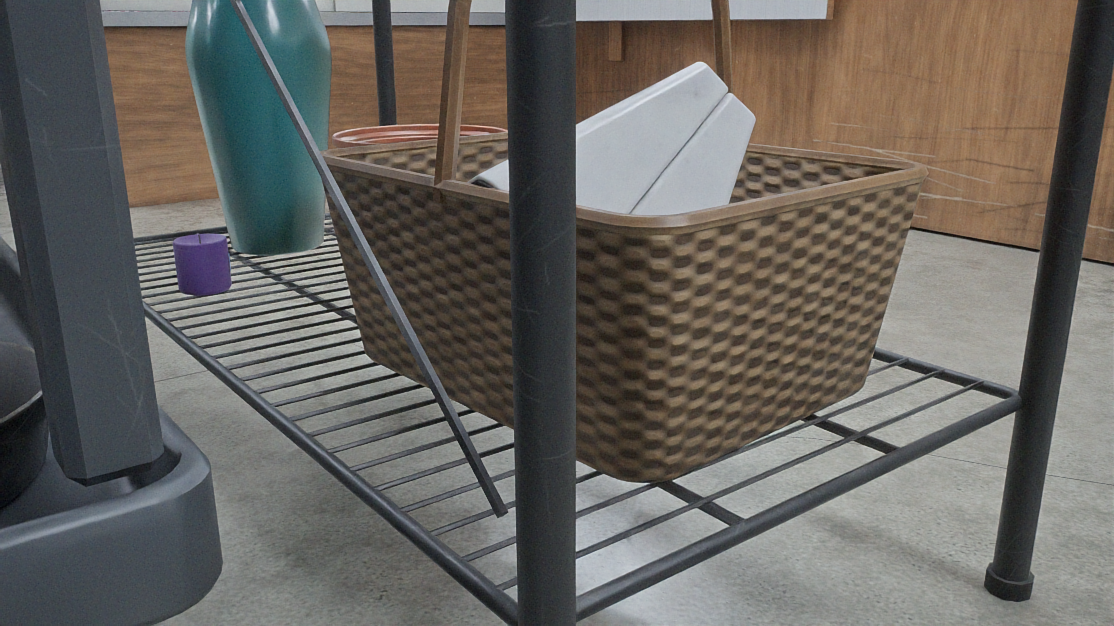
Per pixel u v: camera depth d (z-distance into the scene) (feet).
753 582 2.251
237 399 3.363
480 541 2.433
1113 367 3.644
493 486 1.264
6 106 1.007
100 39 1.046
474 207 1.738
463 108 8.440
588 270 1.548
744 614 2.129
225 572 2.300
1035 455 2.074
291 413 3.240
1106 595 2.195
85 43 1.027
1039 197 5.393
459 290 1.870
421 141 2.392
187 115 7.006
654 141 1.815
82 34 1.023
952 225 5.851
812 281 1.772
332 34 7.541
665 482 1.704
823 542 2.423
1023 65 5.327
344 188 2.099
